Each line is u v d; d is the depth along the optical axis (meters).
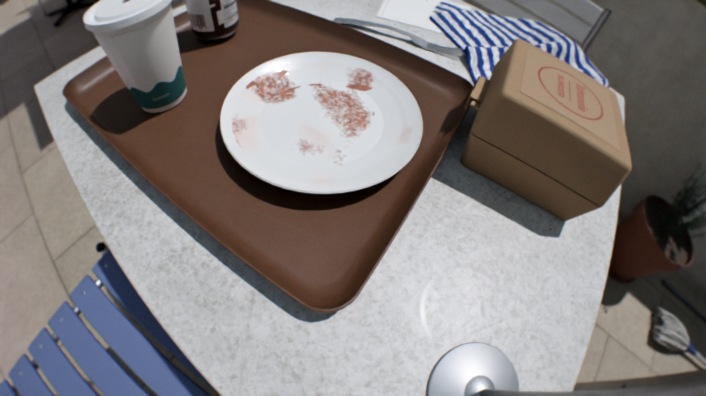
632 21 0.731
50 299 0.753
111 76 0.309
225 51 0.348
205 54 0.342
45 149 1.079
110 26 0.180
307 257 0.217
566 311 0.211
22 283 0.754
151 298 0.187
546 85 0.226
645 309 0.952
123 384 0.360
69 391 0.331
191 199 0.230
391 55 0.359
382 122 0.290
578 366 0.185
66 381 0.338
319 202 0.244
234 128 0.255
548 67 0.246
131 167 0.244
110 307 0.423
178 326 0.180
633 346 0.862
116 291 0.440
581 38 0.711
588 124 0.205
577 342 0.197
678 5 0.589
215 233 0.203
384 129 0.284
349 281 0.207
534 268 0.231
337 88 0.311
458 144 0.300
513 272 0.228
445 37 0.428
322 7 0.441
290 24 0.395
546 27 0.415
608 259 0.242
